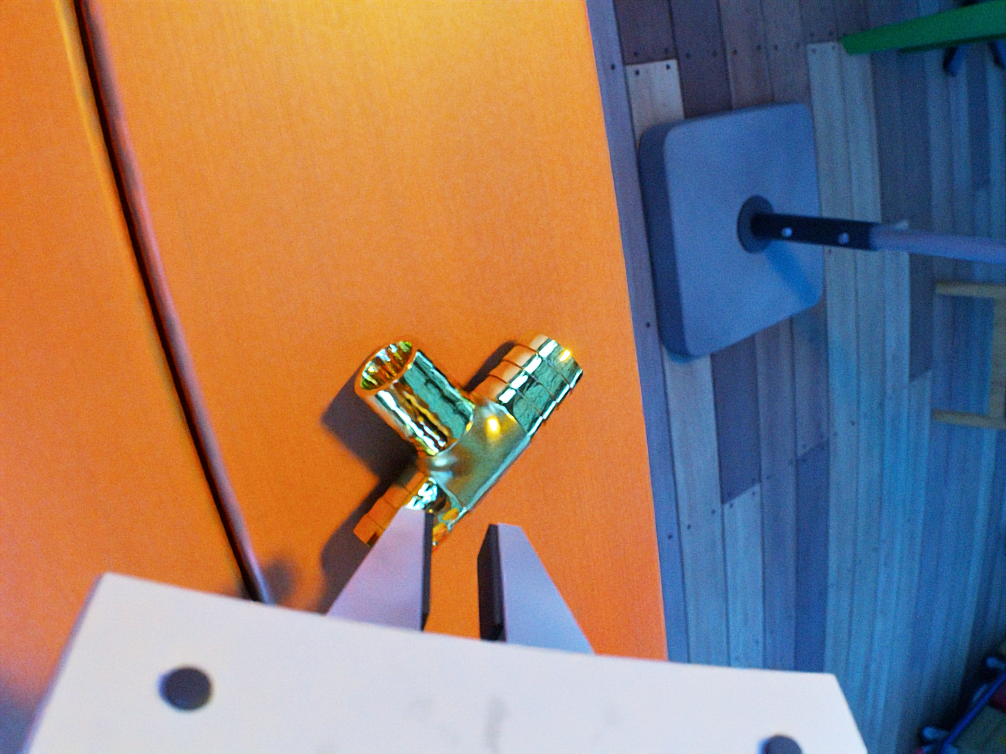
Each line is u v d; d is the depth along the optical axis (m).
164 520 0.169
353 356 0.187
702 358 1.641
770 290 1.607
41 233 0.144
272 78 0.163
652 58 1.413
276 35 0.161
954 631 2.845
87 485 0.158
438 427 0.181
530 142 0.202
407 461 0.201
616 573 0.252
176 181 0.157
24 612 0.155
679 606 1.777
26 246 0.143
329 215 0.177
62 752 0.075
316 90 0.169
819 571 2.099
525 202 0.205
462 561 0.217
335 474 0.191
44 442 0.152
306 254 0.176
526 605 0.146
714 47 1.492
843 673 2.343
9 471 0.148
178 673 0.087
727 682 0.111
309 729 0.088
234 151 0.162
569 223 0.214
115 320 0.156
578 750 0.095
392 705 0.094
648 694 0.106
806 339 1.834
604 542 0.246
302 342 0.180
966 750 2.746
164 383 0.164
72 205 0.146
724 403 1.710
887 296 2.007
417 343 0.179
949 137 2.063
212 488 0.189
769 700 0.110
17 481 0.150
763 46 1.568
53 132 0.141
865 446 2.093
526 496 0.225
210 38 0.154
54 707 0.079
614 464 0.241
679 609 1.780
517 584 0.151
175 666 0.089
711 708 0.106
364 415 0.192
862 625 2.336
